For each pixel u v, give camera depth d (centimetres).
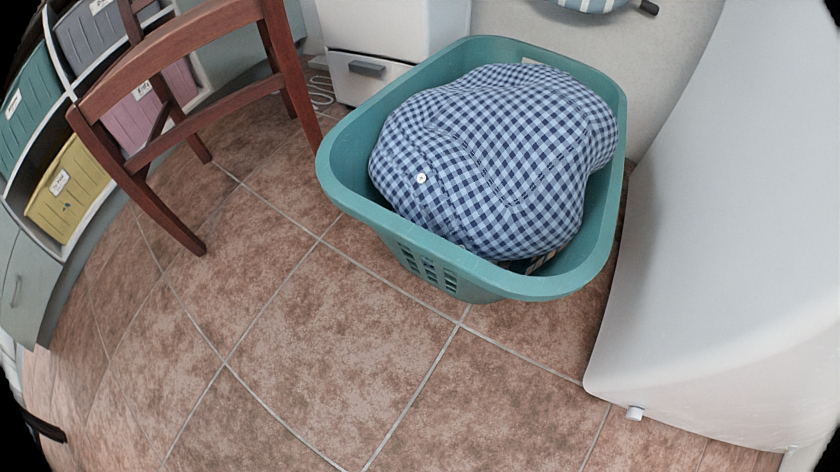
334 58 62.4
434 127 36.5
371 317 47.5
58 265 33.7
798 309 6.9
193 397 35.9
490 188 32.0
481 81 41.4
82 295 42.0
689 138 32.9
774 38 9.6
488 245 33.5
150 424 29.9
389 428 37.4
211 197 62.1
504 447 35.5
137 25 29.1
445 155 33.8
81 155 38.1
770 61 11.5
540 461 33.6
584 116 26.6
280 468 31.7
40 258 25.4
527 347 44.5
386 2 43.7
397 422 38.1
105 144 23.3
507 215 31.0
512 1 55.6
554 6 51.2
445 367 43.0
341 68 64.2
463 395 40.5
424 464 34.2
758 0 10.0
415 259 39.4
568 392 39.8
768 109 13.3
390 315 47.7
